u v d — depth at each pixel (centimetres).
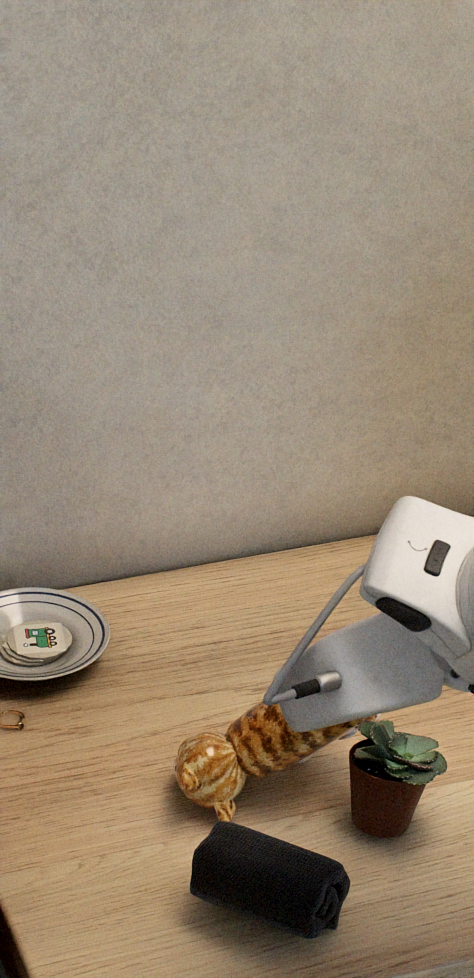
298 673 164.3
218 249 200.9
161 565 213.5
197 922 180.6
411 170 203.0
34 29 187.3
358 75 197.5
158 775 192.8
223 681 201.9
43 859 185.2
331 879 177.1
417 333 210.5
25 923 180.0
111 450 206.6
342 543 216.9
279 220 201.4
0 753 194.3
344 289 206.3
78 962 177.2
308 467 213.5
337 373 209.9
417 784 183.9
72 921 180.3
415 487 217.9
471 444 217.6
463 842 187.9
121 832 187.7
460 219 206.6
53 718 197.7
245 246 201.5
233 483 211.9
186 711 198.9
